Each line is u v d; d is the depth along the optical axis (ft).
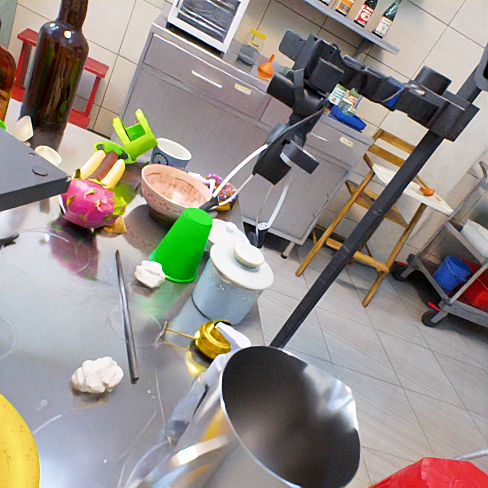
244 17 7.718
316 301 4.745
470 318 9.234
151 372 1.757
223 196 3.143
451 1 7.826
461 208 10.036
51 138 2.920
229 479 0.947
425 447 6.187
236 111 7.091
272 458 1.322
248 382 1.261
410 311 9.571
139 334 1.887
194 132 7.243
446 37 8.121
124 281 2.115
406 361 7.800
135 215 2.638
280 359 1.229
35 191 1.353
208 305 2.160
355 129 7.438
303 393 1.248
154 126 7.153
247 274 2.099
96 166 2.653
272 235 9.406
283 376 1.252
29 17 7.534
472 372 8.642
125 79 8.121
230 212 3.307
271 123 7.184
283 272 8.294
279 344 5.021
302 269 8.356
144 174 2.737
